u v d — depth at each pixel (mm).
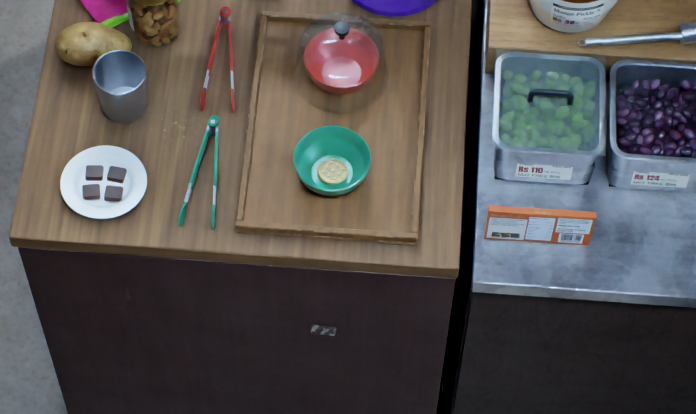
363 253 2493
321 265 2503
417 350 2716
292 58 2657
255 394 2906
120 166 2557
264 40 2666
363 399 2890
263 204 2526
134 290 2615
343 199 2531
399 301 2579
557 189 2596
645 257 2539
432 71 2654
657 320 2588
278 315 2649
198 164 2544
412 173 2554
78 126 2599
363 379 2823
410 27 2678
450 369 3076
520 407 2891
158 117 2609
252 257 2498
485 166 2616
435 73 2652
